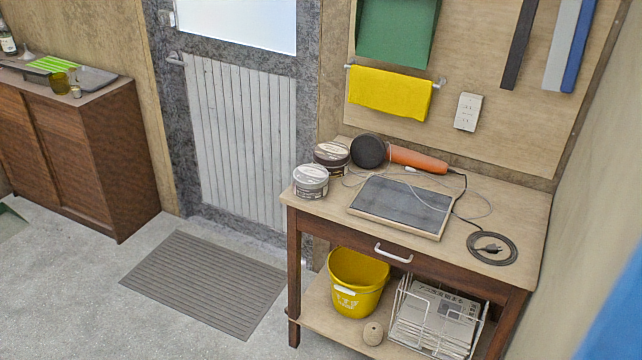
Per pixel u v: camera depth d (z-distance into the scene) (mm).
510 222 1495
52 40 2459
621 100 941
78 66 2353
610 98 1084
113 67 2344
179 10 2054
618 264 603
